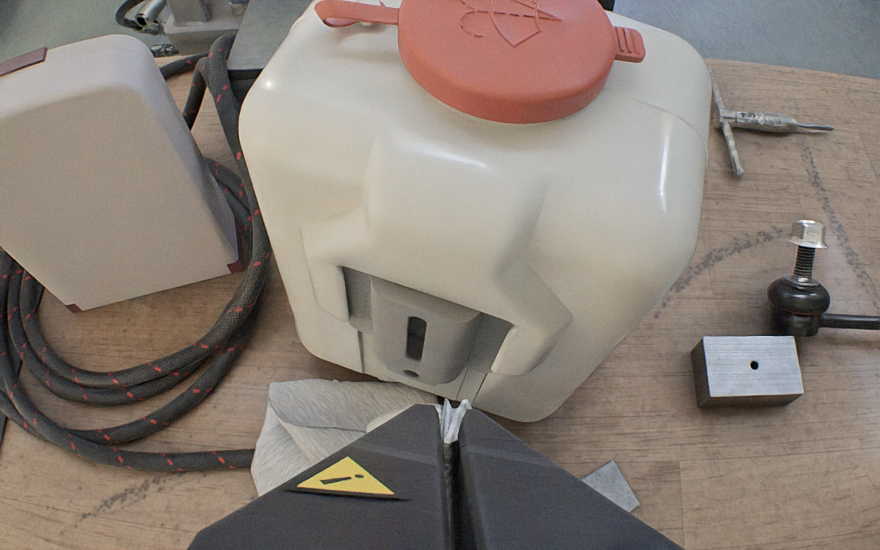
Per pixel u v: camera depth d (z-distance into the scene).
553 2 0.149
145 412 0.293
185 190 0.262
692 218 0.146
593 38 0.144
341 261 0.169
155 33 1.108
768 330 0.301
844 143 0.360
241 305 0.290
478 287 0.156
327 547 0.059
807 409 0.279
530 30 0.143
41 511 0.268
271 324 0.314
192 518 0.268
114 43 0.213
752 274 0.317
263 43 0.283
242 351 0.308
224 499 0.272
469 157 0.143
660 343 0.301
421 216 0.143
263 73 0.157
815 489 0.260
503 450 0.091
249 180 0.266
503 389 0.239
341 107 0.147
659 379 0.292
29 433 0.288
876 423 0.272
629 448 0.277
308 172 0.153
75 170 0.231
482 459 0.087
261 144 0.152
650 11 1.602
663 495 0.265
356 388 0.283
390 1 0.165
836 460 0.266
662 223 0.141
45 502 0.270
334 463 0.079
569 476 0.083
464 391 0.264
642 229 0.141
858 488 0.258
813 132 0.364
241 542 0.058
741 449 0.273
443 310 0.170
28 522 0.265
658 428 0.281
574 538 0.066
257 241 0.280
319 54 0.154
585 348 0.186
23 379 0.302
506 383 0.232
